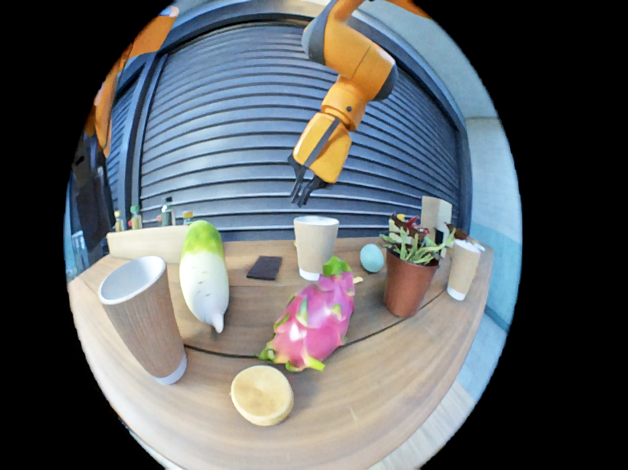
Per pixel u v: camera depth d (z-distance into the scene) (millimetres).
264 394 92
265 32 429
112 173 394
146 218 585
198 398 82
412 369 101
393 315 205
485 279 148
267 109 594
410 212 836
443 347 98
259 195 672
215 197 641
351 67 139
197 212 648
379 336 172
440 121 700
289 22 409
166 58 284
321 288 139
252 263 410
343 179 722
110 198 54
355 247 543
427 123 700
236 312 229
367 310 231
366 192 757
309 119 622
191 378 101
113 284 62
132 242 311
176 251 356
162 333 82
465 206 891
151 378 66
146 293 69
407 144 721
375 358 140
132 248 315
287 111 610
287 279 339
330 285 145
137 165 465
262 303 258
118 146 368
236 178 648
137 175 481
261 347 171
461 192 920
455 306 154
